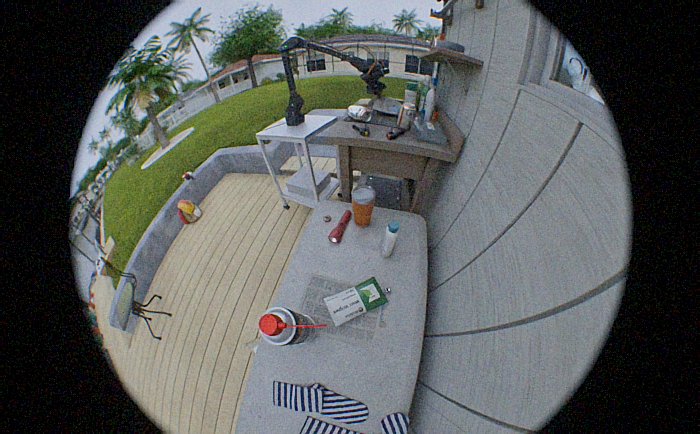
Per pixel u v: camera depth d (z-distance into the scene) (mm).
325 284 563
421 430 231
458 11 271
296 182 1325
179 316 841
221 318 912
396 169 746
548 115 123
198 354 687
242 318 936
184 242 1330
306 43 543
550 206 151
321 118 1021
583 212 81
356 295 502
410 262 605
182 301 933
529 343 124
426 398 329
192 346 713
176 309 872
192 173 1615
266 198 1688
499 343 193
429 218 909
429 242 839
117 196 2155
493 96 288
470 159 472
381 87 716
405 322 471
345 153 708
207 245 1316
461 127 534
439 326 481
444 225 669
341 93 3681
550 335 91
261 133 940
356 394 330
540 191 182
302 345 430
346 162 746
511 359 143
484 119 359
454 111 592
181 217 1348
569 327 63
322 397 310
